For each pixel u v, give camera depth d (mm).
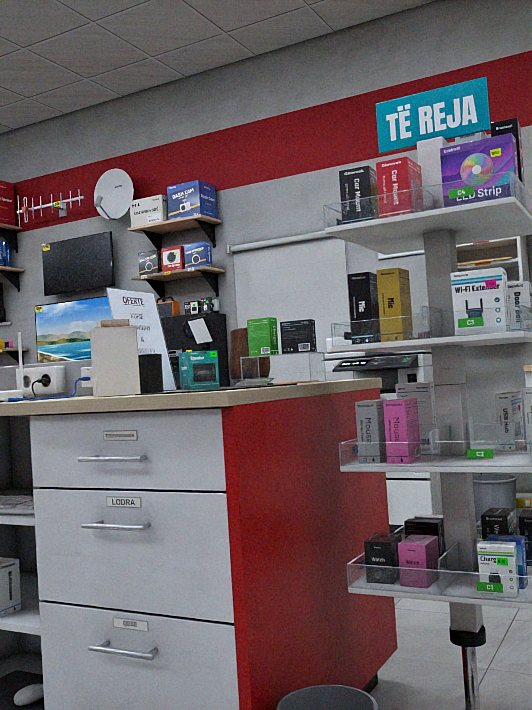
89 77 5302
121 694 1549
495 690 2031
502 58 4293
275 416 1566
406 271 1589
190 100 5349
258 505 1473
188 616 1466
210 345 4996
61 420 1630
